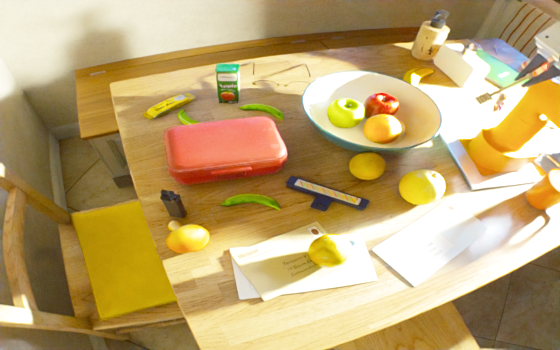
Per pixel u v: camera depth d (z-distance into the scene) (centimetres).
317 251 57.1
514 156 72.1
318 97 83.6
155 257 80.1
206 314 54.8
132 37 131.0
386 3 158.0
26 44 113.3
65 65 129.8
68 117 156.0
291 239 64.3
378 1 155.4
